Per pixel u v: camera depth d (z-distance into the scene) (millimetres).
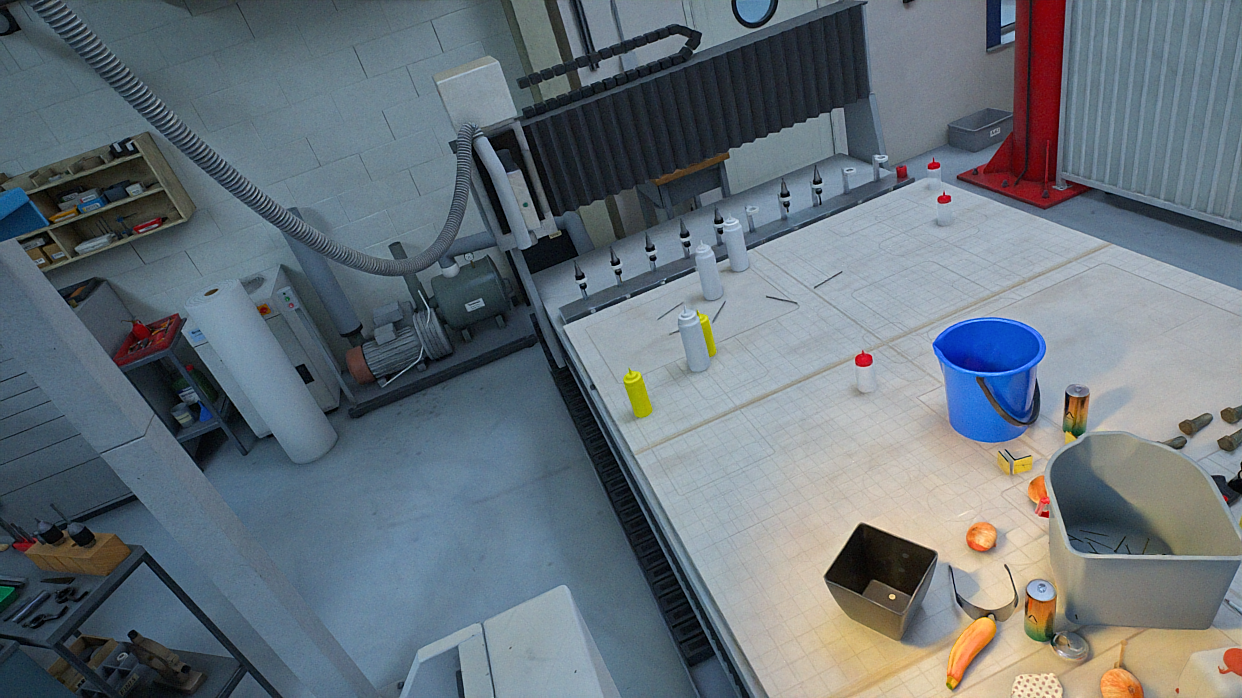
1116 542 1660
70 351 1733
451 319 4759
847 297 2814
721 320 2920
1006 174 4959
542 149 3365
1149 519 1637
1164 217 4084
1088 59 4066
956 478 1940
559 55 4362
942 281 2731
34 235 4254
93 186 4238
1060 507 1671
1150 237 3962
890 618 1520
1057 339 2291
